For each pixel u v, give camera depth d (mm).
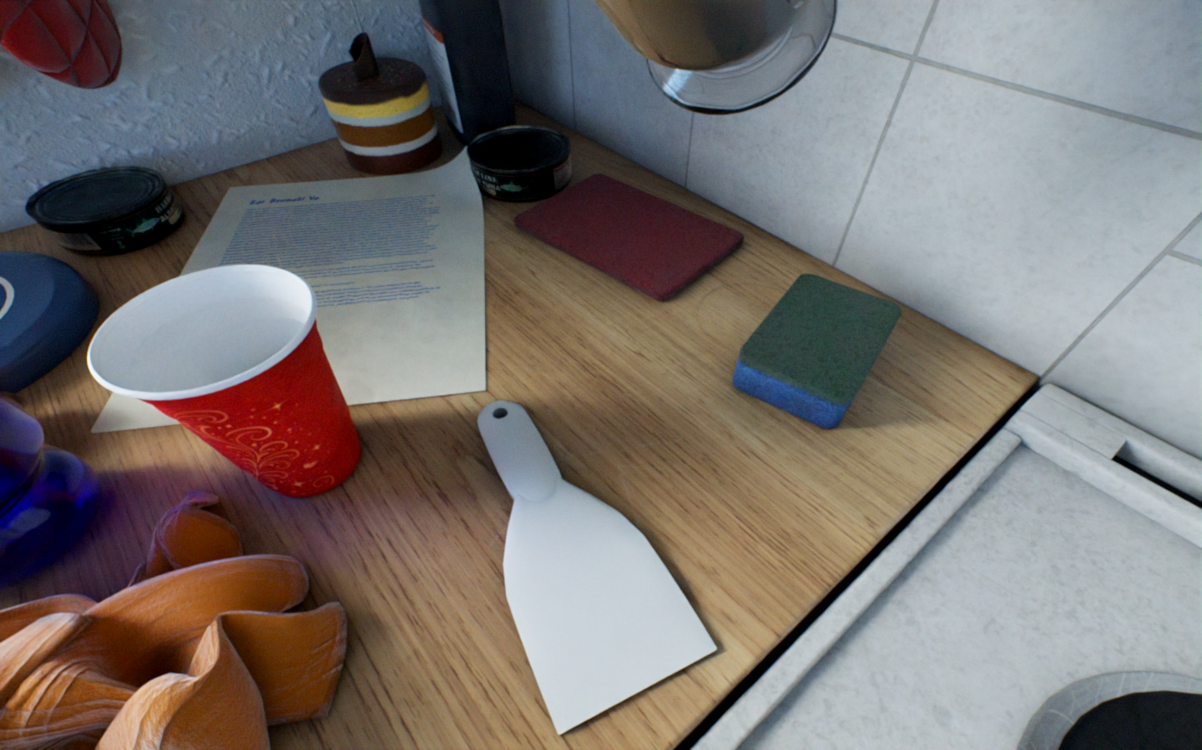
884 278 393
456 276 414
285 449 253
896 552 278
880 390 342
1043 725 230
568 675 234
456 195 485
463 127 512
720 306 392
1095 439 312
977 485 303
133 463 308
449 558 272
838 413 309
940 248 352
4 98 414
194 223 462
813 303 347
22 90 416
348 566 269
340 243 442
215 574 232
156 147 483
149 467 306
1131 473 298
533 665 236
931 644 255
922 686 244
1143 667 250
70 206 425
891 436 319
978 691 243
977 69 288
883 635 258
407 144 497
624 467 306
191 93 475
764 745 229
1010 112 287
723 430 322
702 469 305
